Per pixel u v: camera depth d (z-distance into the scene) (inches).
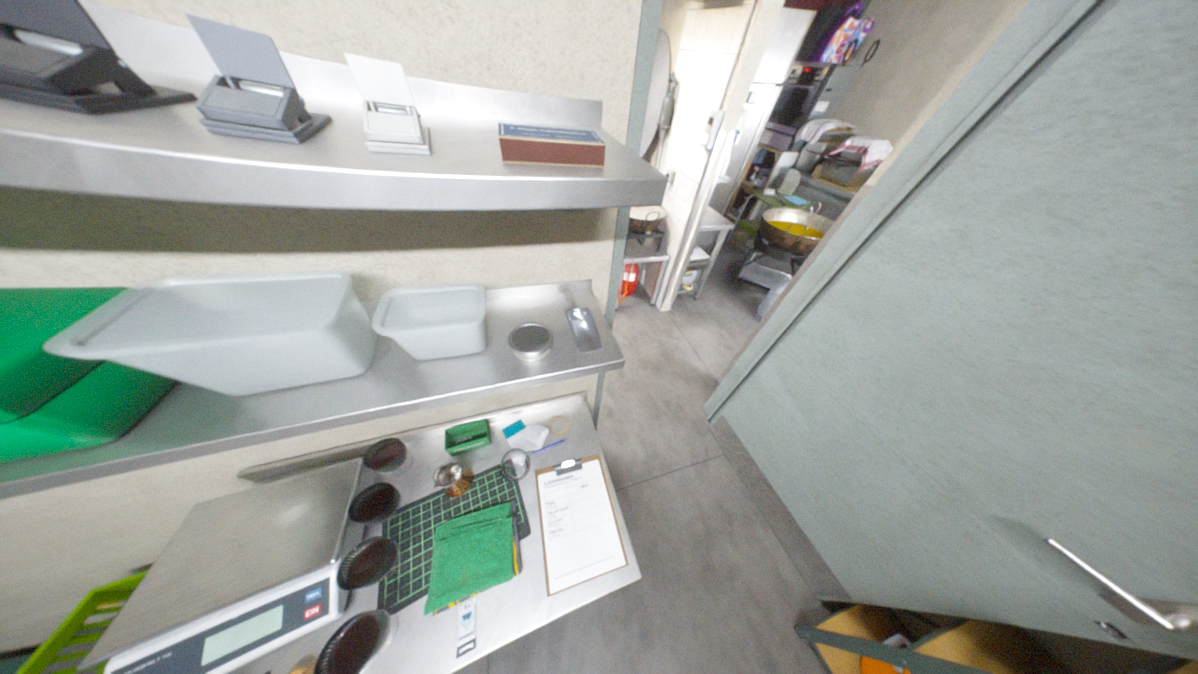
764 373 55.78
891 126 131.37
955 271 30.85
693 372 92.76
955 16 115.38
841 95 137.85
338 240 18.21
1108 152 24.32
